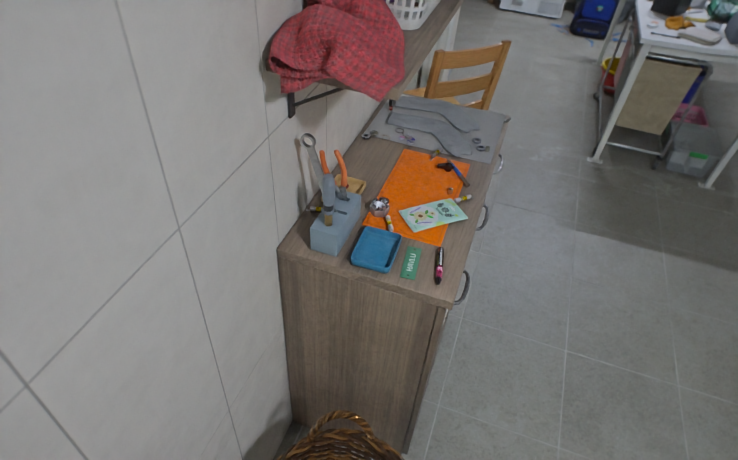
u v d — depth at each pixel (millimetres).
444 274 1173
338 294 1239
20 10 464
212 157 834
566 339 2168
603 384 2014
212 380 1080
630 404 1955
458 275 1173
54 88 516
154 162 699
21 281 543
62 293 604
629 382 2027
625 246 2622
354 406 1590
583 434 1856
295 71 875
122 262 693
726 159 2899
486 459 1770
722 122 3660
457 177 1456
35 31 481
